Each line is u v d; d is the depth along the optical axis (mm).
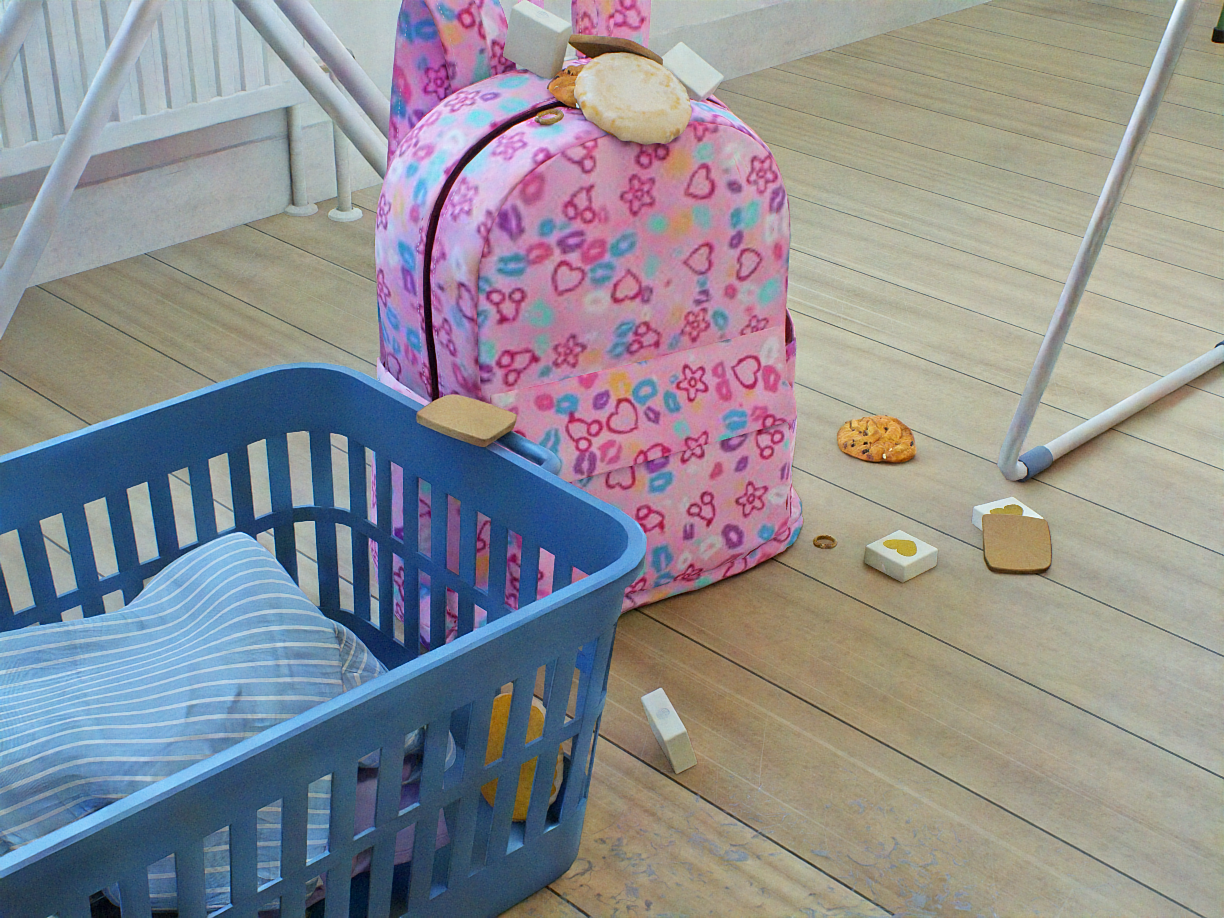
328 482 1419
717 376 1490
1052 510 1714
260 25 1810
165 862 1077
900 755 1385
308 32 1742
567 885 1255
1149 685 1467
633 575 1146
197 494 1367
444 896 1170
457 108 1414
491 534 1295
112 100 1570
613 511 1200
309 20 1734
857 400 1914
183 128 2121
